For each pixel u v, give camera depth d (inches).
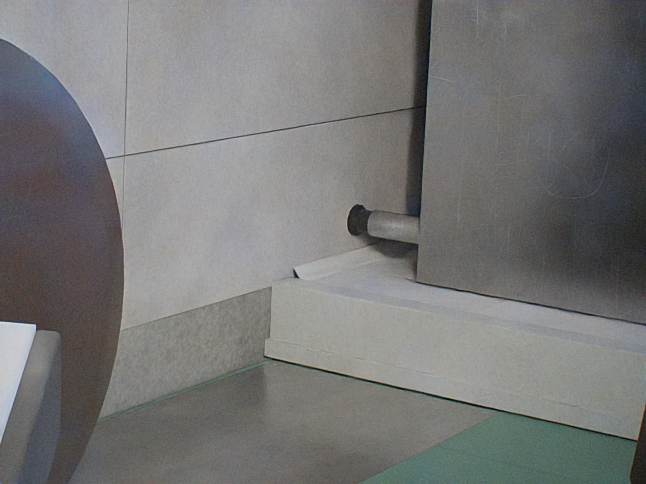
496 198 98.25
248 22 94.49
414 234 103.51
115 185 86.85
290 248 101.13
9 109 42.91
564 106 95.05
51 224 44.41
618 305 94.62
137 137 87.80
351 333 97.15
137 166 88.13
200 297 94.28
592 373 88.68
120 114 86.42
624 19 92.33
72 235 45.31
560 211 95.99
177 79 89.90
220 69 92.93
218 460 82.01
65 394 45.95
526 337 90.68
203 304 94.60
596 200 94.63
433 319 93.89
